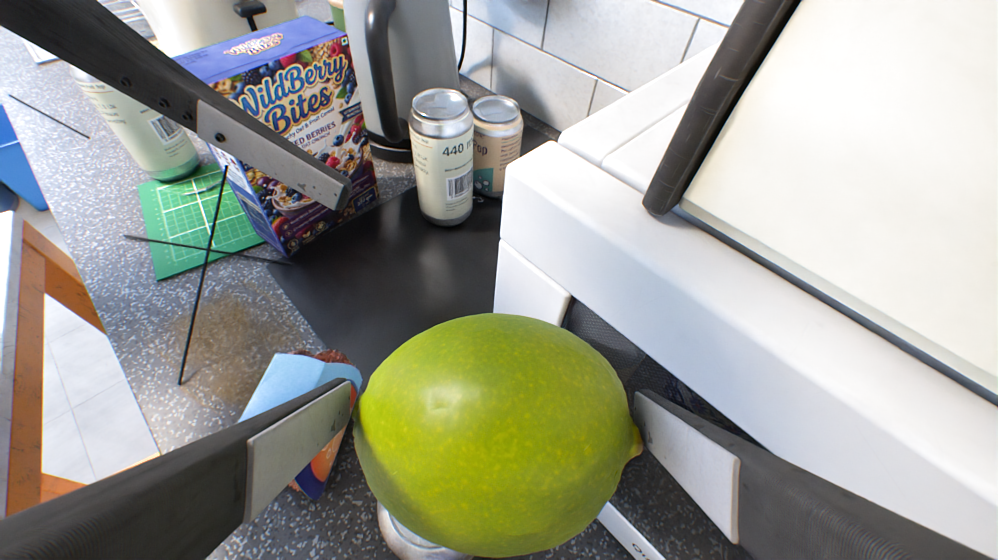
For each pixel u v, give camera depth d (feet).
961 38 0.263
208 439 0.200
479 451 0.254
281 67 1.135
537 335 0.303
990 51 0.258
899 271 0.331
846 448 0.373
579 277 0.530
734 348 0.406
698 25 1.401
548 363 0.282
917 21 0.274
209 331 1.327
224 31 1.682
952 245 0.301
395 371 0.303
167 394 1.196
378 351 1.307
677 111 0.606
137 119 1.520
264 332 1.334
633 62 1.634
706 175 0.406
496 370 0.274
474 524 0.263
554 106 2.050
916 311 0.335
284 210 1.388
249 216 1.482
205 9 1.607
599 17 1.637
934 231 0.304
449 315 1.401
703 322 0.417
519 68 2.084
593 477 0.268
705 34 1.398
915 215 0.308
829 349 0.373
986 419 0.338
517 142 1.569
